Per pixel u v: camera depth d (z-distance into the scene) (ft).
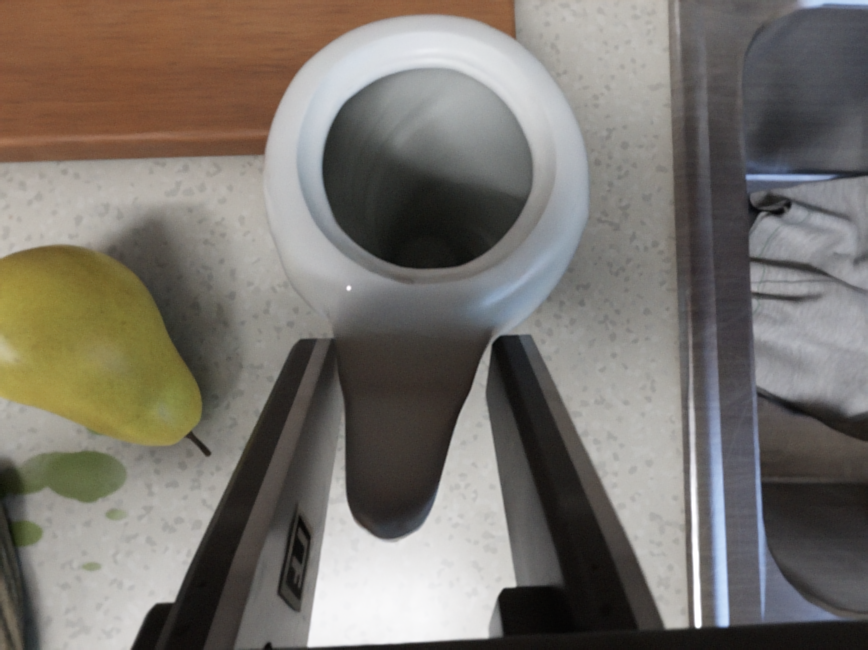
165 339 0.575
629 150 0.692
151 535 0.631
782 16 0.719
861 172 1.264
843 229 1.163
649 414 0.661
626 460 0.655
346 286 0.271
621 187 0.687
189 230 0.666
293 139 0.276
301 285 0.301
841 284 1.142
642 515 0.649
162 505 0.635
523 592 0.171
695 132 0.683
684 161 0.680
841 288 1.131
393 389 0.294
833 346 1.142
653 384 0.665
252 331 0.657
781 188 1.273
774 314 1.189
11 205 0.663
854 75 0.878
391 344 0.292
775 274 1.186
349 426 0.280
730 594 0.636
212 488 0.638
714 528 0.637
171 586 0.626
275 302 0.661
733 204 0.681
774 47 0.805
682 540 0.648
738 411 0.656
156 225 0.666
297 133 0.276
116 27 0.620
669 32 0.708
